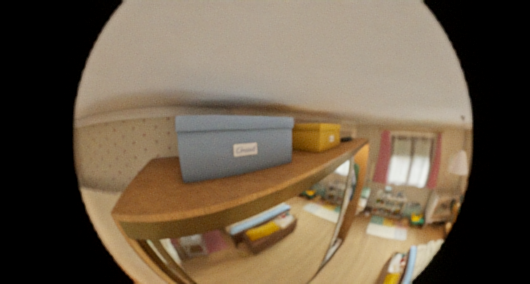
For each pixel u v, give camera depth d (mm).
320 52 192
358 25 97
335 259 1325
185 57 171
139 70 138
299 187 408
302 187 419
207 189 288
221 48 173
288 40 164
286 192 366
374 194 2571
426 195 1141
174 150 618
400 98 357
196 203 216
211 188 297
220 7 82
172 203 191
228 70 268
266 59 230
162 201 185
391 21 56
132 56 85
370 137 2765
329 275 994
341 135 1458
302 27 129
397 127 2117
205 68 237
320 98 582
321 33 137
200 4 67
